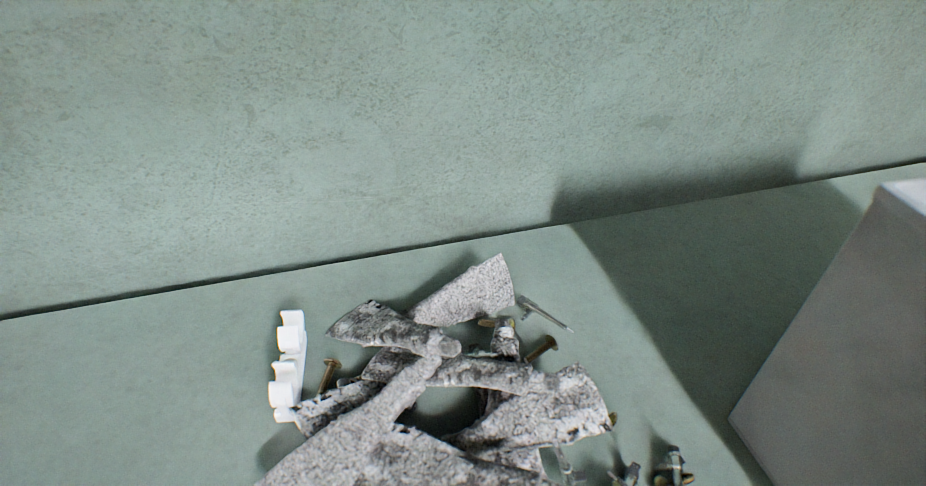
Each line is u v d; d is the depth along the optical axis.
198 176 0.445
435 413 0.384
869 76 0.609
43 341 0.414
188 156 0.432
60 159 0.404
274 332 0.431
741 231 0.555
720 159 0.621
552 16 0.450
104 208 0.438
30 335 0.418
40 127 0.386
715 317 0.465
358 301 0.460
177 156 0.429
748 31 0.520
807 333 0.315
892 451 0.275
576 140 0.540
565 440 0.337
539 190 0.567
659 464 0.363
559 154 0.545
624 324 0.454
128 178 0.429
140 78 0.386
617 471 0.358
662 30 0.490
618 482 0.332
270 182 0.468
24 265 0.448
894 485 0.277
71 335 0.420
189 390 0.389
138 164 0.424
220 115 0.419
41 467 0.343
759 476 0.360
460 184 0.531
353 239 0.534
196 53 0.387
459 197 0.541
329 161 0.473
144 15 0.363
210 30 0.380
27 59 0.358
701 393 0.406
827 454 0.313
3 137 0.383
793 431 0.334
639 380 0.413
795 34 0.539
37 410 0.372
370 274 0.484
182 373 0.399
